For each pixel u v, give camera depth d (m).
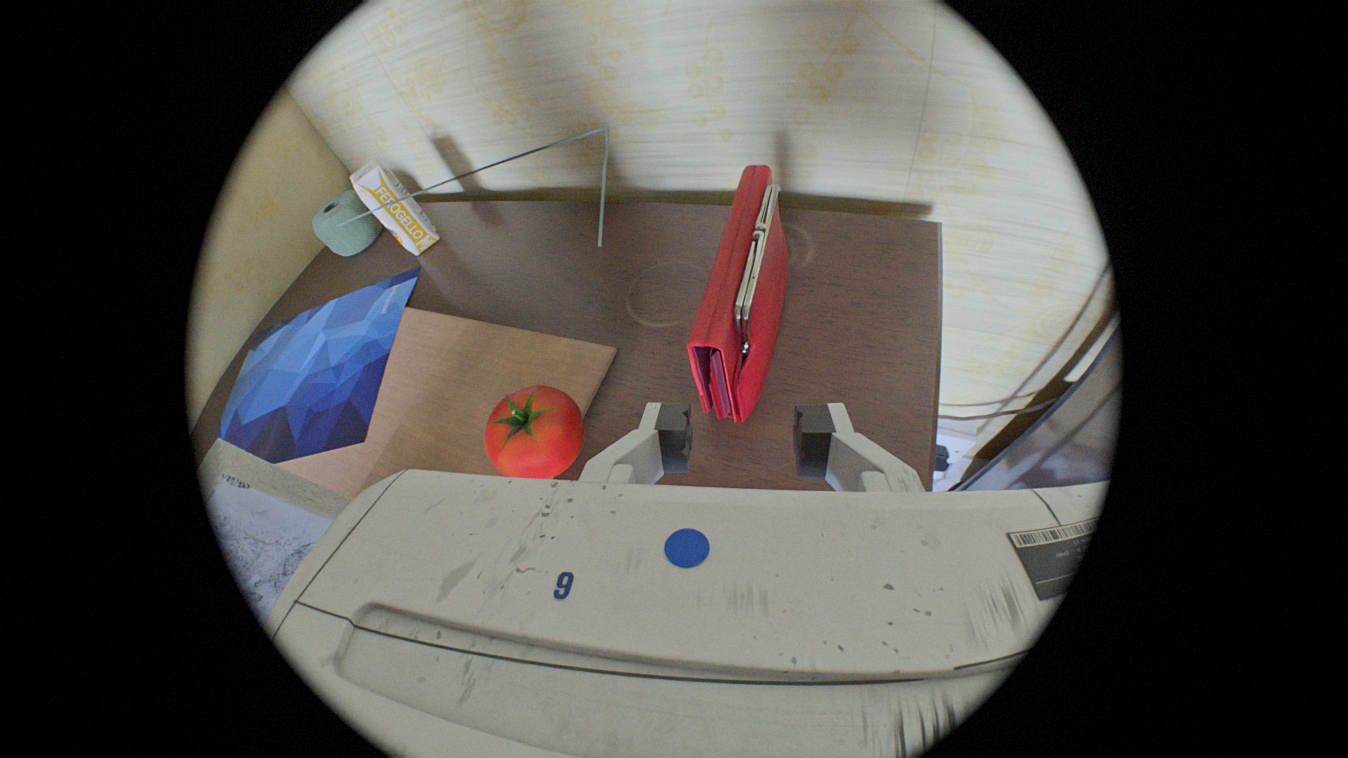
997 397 0.483
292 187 0.516
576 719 0.054
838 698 0.052
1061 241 0.289
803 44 0.259
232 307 0.475
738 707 0.053
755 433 0.239
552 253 0.383
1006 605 0.056
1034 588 0.056
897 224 0.299
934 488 0.718
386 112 0.453
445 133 0.455
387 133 0.486
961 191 0.300
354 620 0.069
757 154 0.347
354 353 0.373
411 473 0.105
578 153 0.417
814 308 0.276
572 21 0.299
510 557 0.078
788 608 0.063
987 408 0.508
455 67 0.370
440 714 0.055
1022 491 0.075
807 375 0.251
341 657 0.062
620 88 0.339
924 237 0.286
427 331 0.361
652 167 0.400
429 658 0.063
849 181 0.335
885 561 0.067
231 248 0.456
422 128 0.459
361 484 0.285
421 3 0.314
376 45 0.368
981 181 0.286
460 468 0.272
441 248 0.442
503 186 0.502
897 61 0.243
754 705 0.053
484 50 0.345
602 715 0.054
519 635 0.064
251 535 0.123
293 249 0.540
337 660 0.061
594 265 0.358
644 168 0.405
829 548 0.072
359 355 0.369
